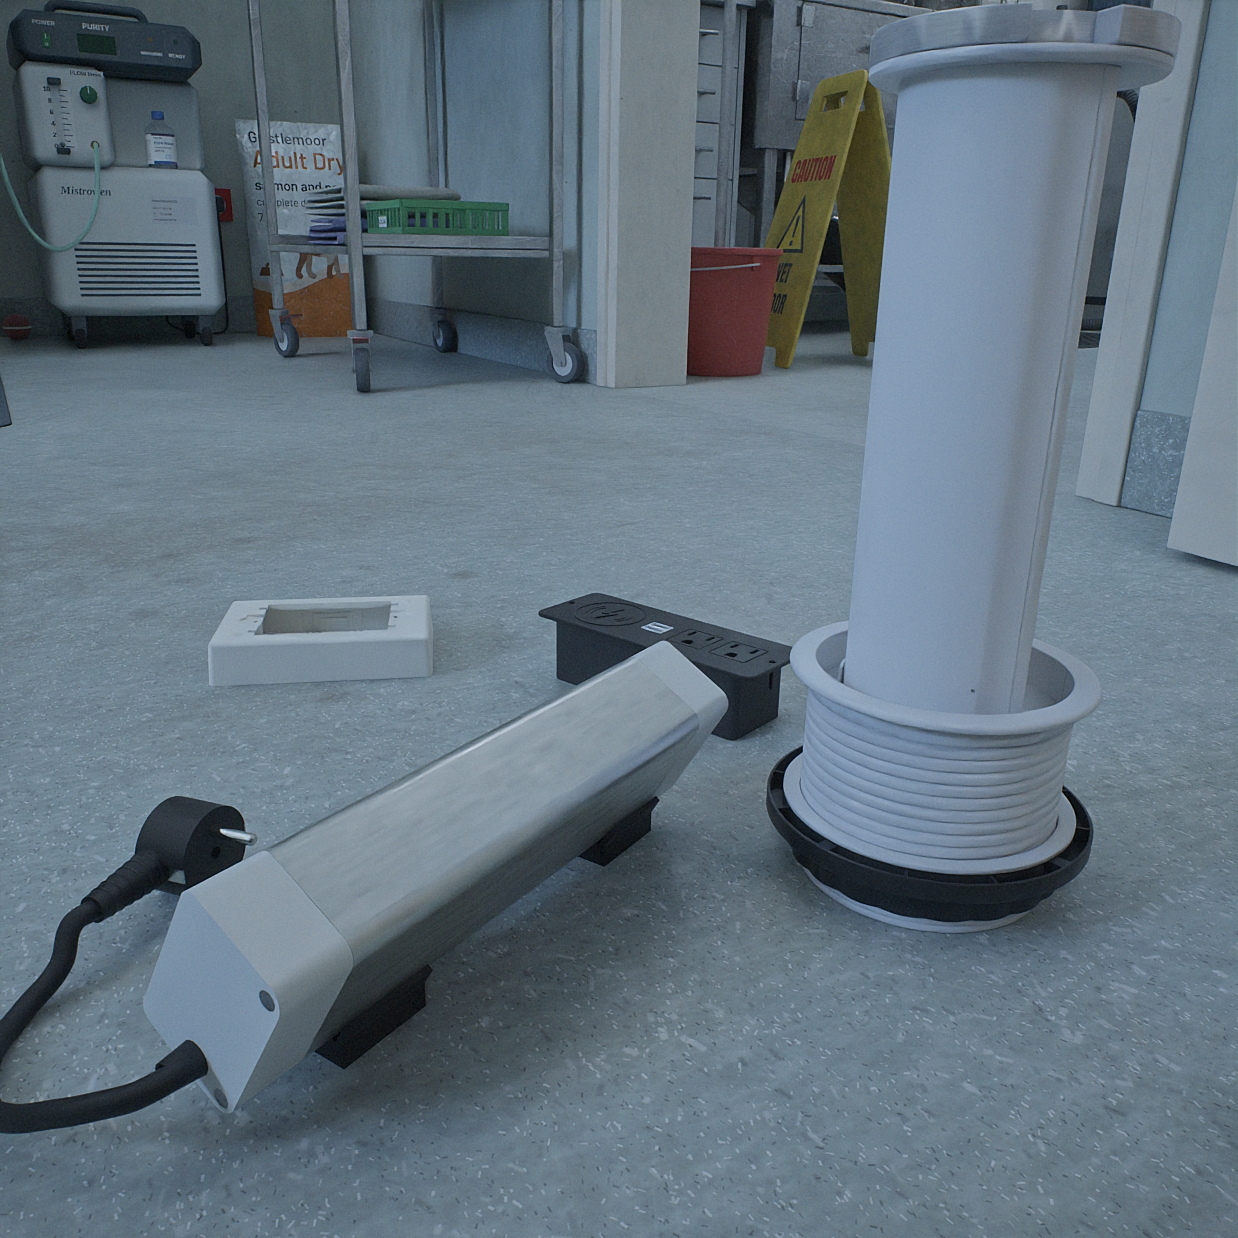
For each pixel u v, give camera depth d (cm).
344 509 103.0
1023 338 34.1
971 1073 33.3
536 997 36.3
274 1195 28.6
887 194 234.6
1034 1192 29.1
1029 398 34.8
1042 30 31.4
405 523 98.2
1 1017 34.9
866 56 305.5
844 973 37.9
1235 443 85.0
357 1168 29.5
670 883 43.0
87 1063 33.1
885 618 38.9
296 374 209.3
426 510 103.2
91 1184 28.8
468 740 55.2
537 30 202.3
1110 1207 28.7
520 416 162.2
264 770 51.7
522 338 225.7
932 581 37.3
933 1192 29.1
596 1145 30.4
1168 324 103.4
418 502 106.4
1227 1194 29.2
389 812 32.3
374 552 88.8
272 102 293.1
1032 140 32.2
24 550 87.5
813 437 148.4
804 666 41.3
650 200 189.1
